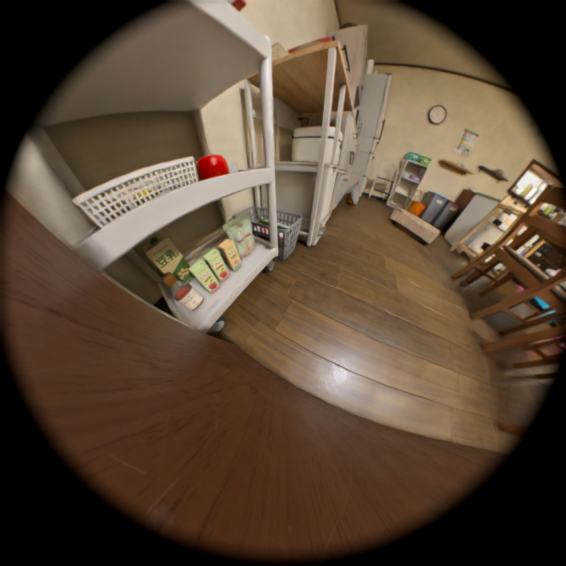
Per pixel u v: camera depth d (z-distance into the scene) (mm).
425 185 1222
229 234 363
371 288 510
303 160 598
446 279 520
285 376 298
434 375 210
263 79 101
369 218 1118
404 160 1156
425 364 248
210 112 238
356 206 1382
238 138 396
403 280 534
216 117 266
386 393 224
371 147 1059
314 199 497
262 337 383
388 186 1669
